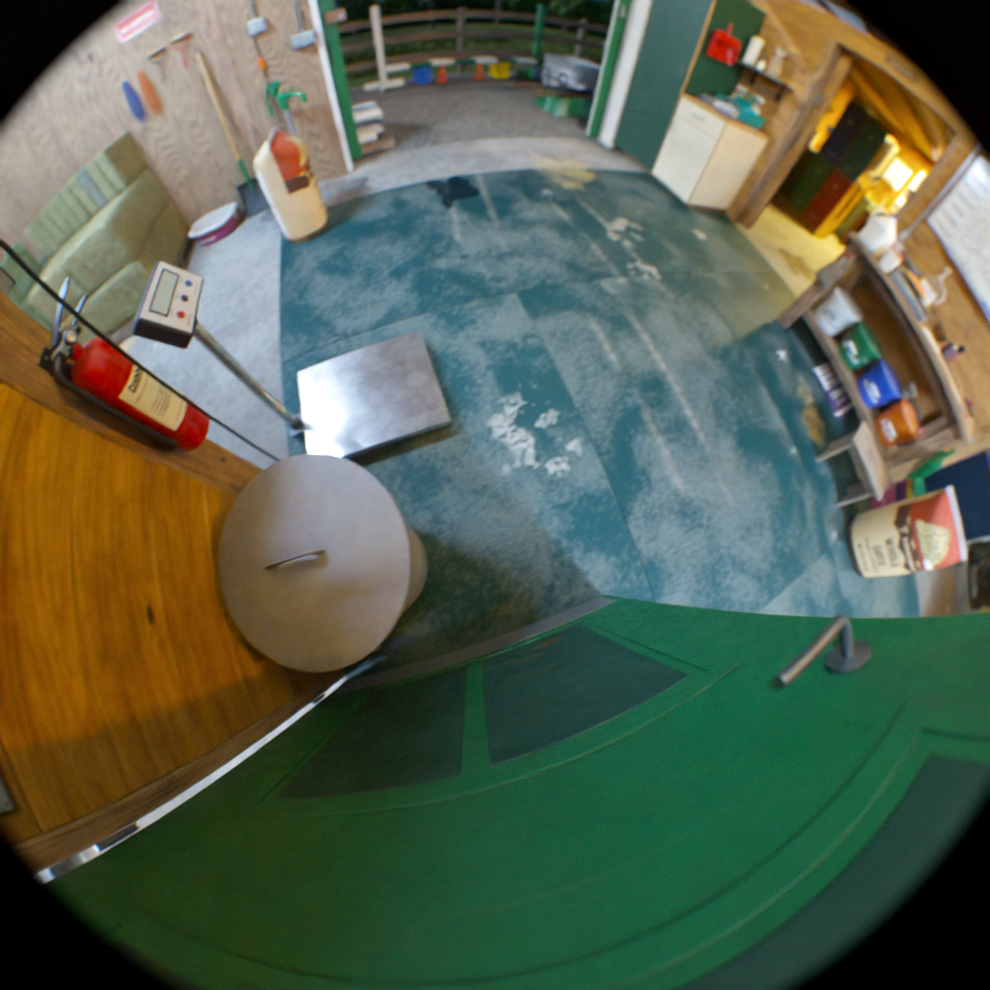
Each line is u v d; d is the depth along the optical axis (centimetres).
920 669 9.7
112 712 22.2
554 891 12.1
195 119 87.4
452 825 22.8
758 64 62.9
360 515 62.7
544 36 249.8
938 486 94.7
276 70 85.9
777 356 152.3
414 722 53.4
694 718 27.0
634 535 122.5
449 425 132.1
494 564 118.6
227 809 24.7
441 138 209.2
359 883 14.7
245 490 64.4
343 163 180.1
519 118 232.0
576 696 45.1
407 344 131.6
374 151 199.2
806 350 157.0
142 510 44.5
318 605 57.0
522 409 134.8
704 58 82.1
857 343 112.3
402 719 56.2
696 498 127.0
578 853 15.4
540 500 125.2
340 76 118.2
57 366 22.5
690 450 132.7
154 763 24.1
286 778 35.7
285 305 149.0
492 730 42.8
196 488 63.8
